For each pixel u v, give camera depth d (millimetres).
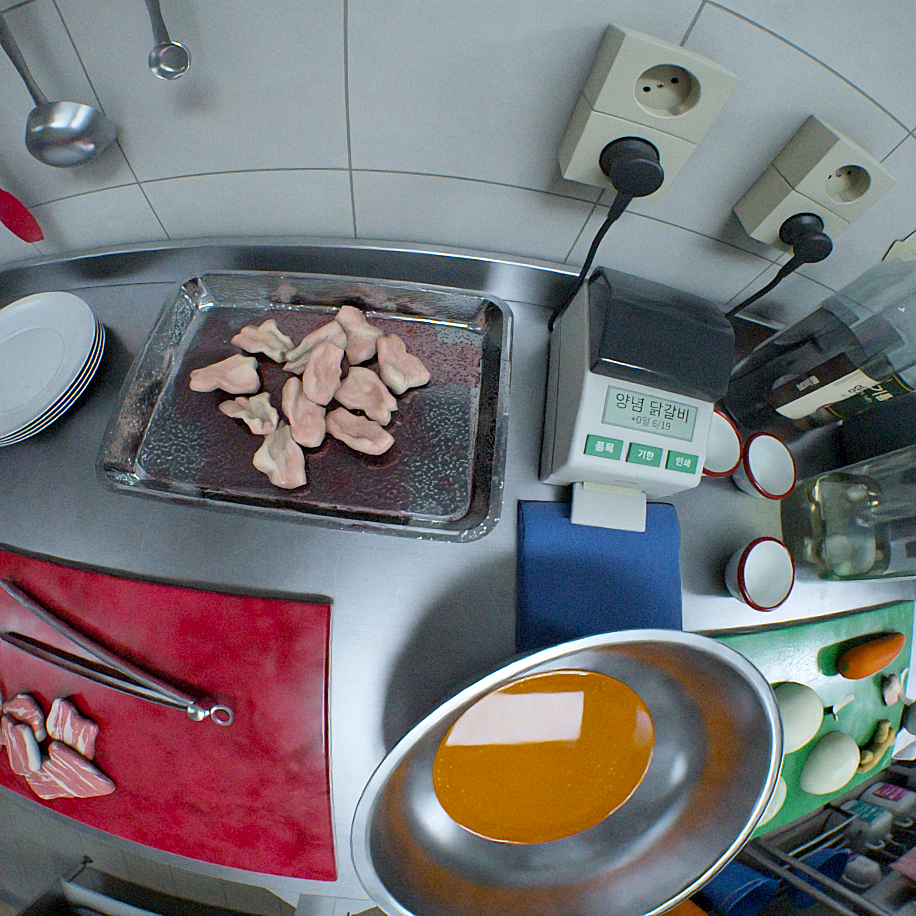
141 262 326
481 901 164
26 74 83
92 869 539
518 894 177
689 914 581
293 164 250
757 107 154
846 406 327
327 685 260
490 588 311
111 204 256
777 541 313
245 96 180
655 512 341
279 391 339
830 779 224
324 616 274
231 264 347
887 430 336
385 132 225
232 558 292
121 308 349
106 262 316
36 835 530
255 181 263
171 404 323
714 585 334
